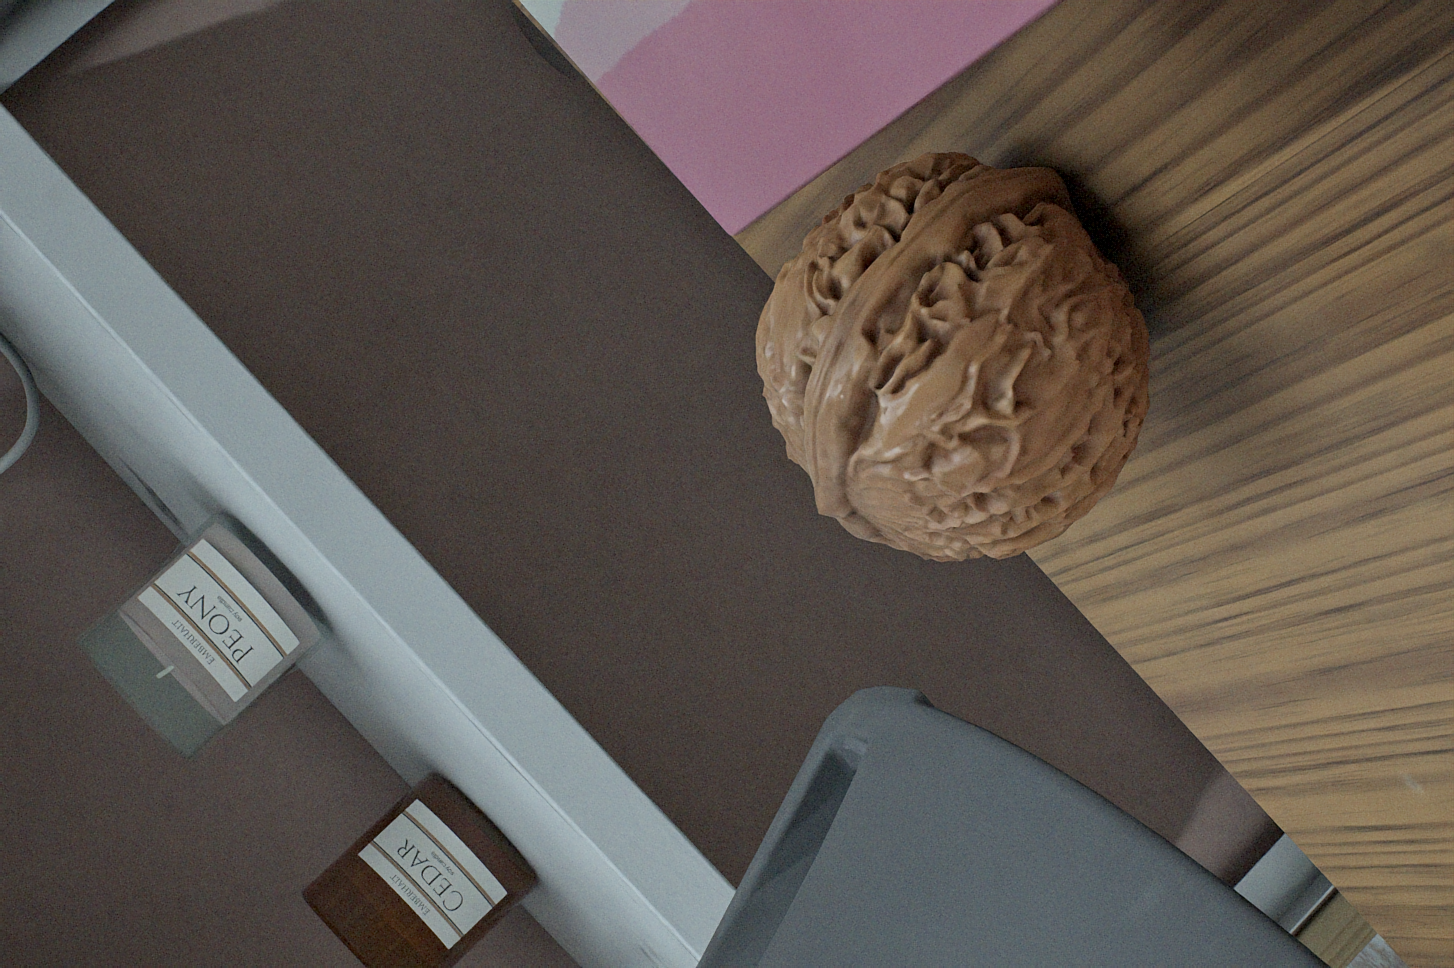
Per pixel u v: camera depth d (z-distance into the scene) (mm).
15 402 1578
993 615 1672
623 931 1285
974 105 302
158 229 1608
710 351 1662
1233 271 284
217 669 1247
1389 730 340
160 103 1619
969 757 466
